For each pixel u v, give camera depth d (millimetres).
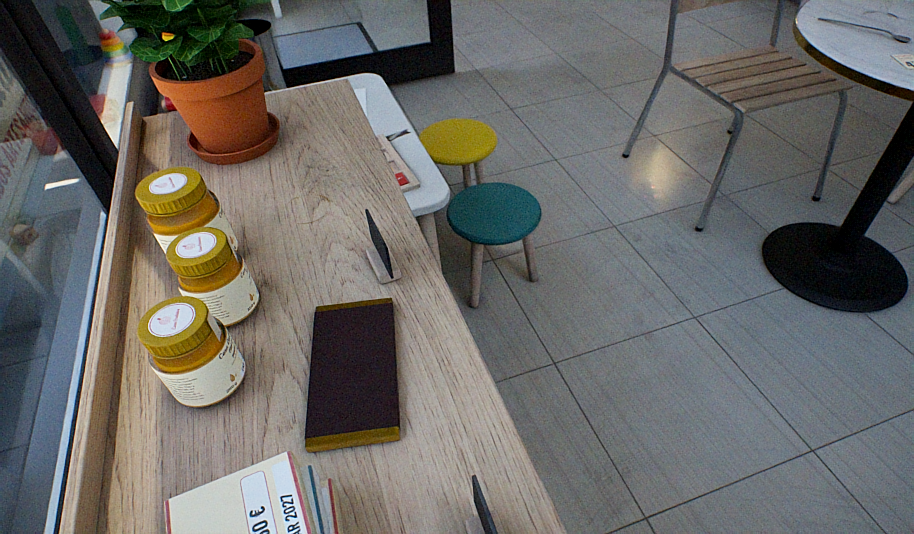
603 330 1614
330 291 593
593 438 1374
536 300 1710
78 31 1179
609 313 1659
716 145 2269
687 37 3025
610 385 1481
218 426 482
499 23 3288
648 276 1760
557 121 2461
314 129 836
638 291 1717
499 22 3298
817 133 2297
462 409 483
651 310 1660
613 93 2619
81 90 1004
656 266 1790
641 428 1388
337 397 485
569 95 2625
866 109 2412
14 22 869
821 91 1680
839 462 1301
